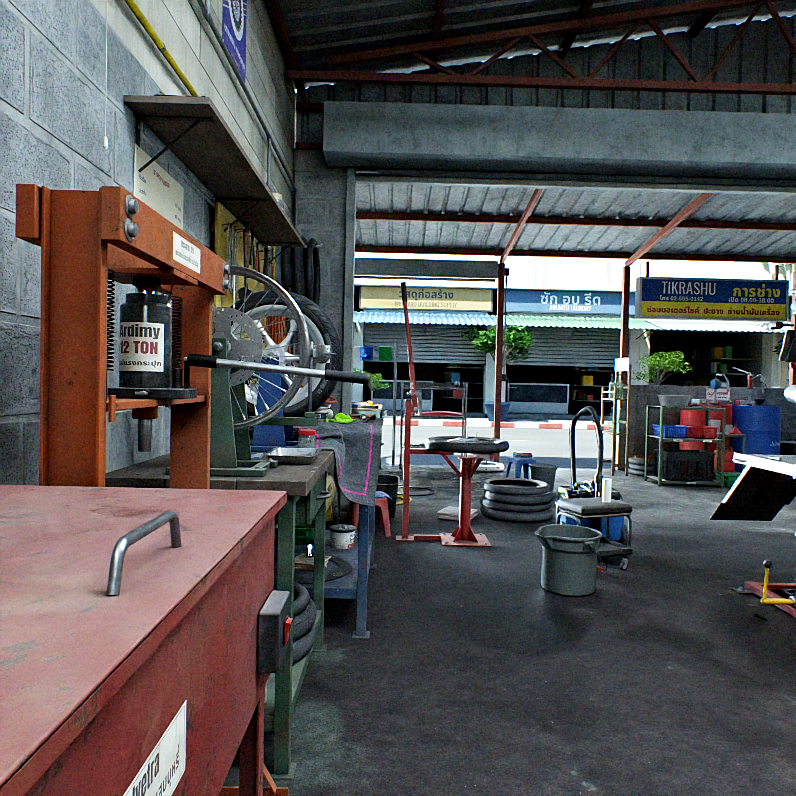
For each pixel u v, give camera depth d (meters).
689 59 4.727
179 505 0.814
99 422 0.953
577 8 4.236
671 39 4.707
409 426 4.227
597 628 2.767
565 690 2.196
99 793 0.374
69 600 0.462
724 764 1.784
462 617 2.859
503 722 1.979
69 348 0.965
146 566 0.549
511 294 17.437
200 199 2.453
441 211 6.848
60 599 0.464
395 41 4.286
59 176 1.430
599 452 4.022
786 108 4.750
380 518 4.605
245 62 3.154
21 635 0.399
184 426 1.509
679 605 3.085
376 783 1.664
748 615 2.970
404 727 1.937
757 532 4.711
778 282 7.997
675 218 6.608
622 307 8.046
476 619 2.839
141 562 0.561
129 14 1.807
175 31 2.177
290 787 1.639
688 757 1.814
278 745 1.681
